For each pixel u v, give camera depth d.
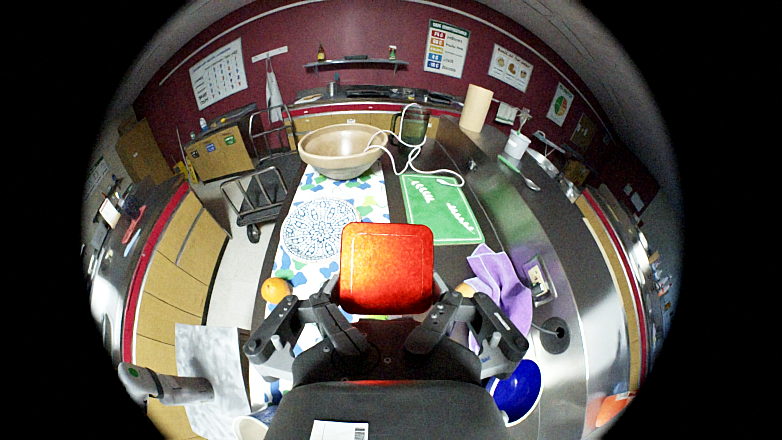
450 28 1.036
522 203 0.332
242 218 1.184
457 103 1.870
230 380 0.222
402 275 0.129
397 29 1.125
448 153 0.704
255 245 1.363
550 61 0.926
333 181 0.534
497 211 0.432
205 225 0.974
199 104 1.179
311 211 0.435
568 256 0.230
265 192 1.101
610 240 0.749
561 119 1.795
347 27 1.055
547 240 0.259
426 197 0.505
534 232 0.297
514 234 0.366
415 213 0.462
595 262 0.219
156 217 0.443
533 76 1.322
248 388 0.238
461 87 1.797
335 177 0.494
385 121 1.757
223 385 0.201
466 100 0.518
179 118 1.119
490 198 0.460
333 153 0.587
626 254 0.498
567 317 0.176
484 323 0.079
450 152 0.684
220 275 1.120
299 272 0.342
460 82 1.732
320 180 0.535
